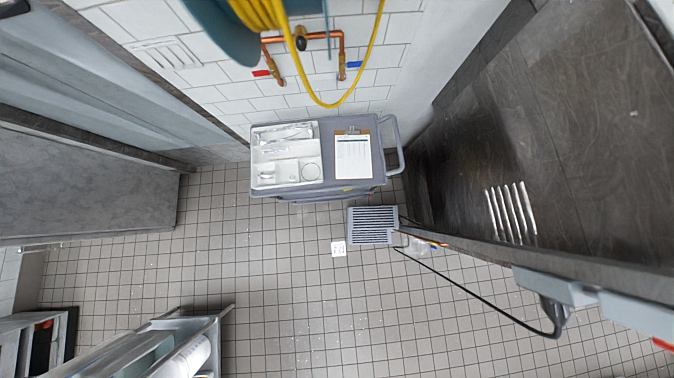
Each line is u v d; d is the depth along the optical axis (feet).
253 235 5.189
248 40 1.068
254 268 4.999
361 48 1.916
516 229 1.708
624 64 0.889
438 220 3.233
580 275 0.939
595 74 1.023
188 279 4.937
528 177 1.554
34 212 2.526
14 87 1.864
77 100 2.266
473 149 2.204
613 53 0.925
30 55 1.565
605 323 4.590
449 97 2.569
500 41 1.659
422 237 3.145
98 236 3.346
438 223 3.242
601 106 1.019
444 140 2.806
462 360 4.482
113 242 5.151
